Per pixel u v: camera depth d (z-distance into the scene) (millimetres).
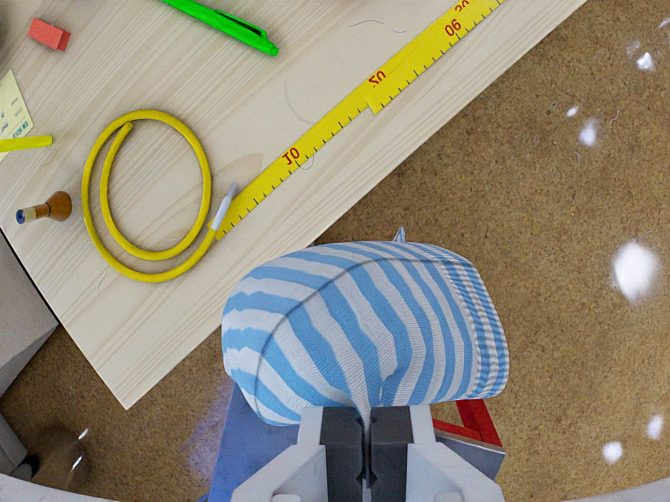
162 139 494
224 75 482
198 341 528
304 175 496
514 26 464
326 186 497
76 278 522
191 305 521
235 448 665
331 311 140
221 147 494
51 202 469
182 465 1582
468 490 98
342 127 486
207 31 475
